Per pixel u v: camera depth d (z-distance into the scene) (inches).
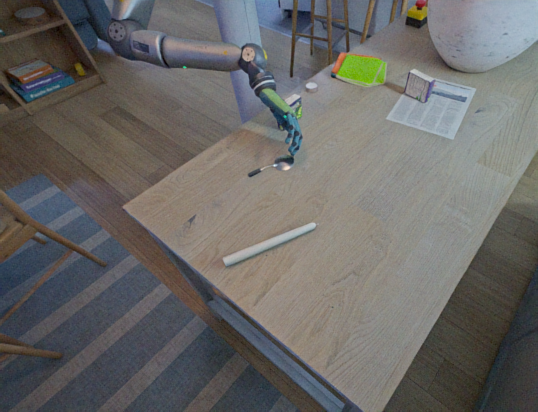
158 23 123.46
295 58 108.13
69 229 67.53
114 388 49.97
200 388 49.82
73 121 88.83
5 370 51.83
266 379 50.52
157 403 48.70
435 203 31.16
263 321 24.54
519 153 35.17
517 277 60.64
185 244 28.61
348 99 41.24
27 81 86.76
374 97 41.46
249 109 56.19
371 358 22.93
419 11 51.25
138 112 91.22
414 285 26.18
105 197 72.84
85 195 73.21
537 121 38.34
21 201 72.01
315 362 22.80
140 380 50.56
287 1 119.37
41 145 83.07
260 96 31.66
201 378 50.64
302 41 114.96
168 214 30.59
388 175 33.37
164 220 30.18
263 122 38.61
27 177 76.51
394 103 40.68
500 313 56.62
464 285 59.76
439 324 55.56
